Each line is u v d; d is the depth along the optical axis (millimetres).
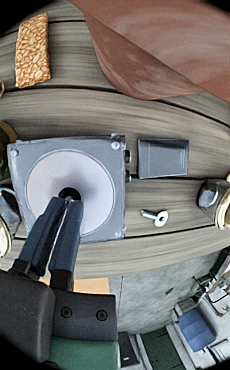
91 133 153
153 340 2505
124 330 2343
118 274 245
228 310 1480
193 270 1933
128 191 191
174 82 66
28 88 118
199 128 189
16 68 87
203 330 1575
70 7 76
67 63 116
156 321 2565
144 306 1972
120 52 55
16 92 109
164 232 246
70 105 135
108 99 144
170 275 1768
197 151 201
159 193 206
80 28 99
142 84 89
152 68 57
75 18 89
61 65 115
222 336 1316
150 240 234
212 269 2145
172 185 208
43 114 129
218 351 1170
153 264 262
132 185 190
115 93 144
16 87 107
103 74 133
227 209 170
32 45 82
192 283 2142
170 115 170
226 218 177
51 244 74
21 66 89
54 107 131
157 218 210
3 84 92
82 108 140
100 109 146
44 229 70
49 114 132
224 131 204
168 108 166
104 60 82
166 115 169
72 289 58
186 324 1843
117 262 232
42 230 69
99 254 215
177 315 2233
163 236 240
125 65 68
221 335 1352
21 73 92
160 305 2142
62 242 67
